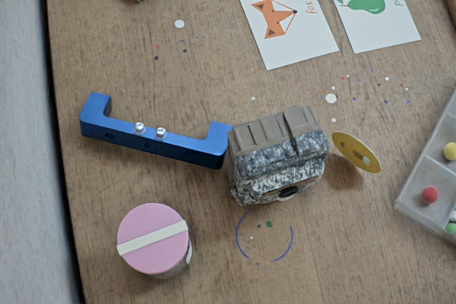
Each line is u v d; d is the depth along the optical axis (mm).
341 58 775
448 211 720
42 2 838
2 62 574
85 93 754
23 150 603
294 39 780
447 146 723
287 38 780
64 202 760
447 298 689
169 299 684
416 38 786
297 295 688
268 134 594
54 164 744
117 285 687
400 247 706
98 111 710
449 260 702
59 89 755
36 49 750
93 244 700
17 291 484
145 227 608
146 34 779
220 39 779
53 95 817
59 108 748
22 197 565
